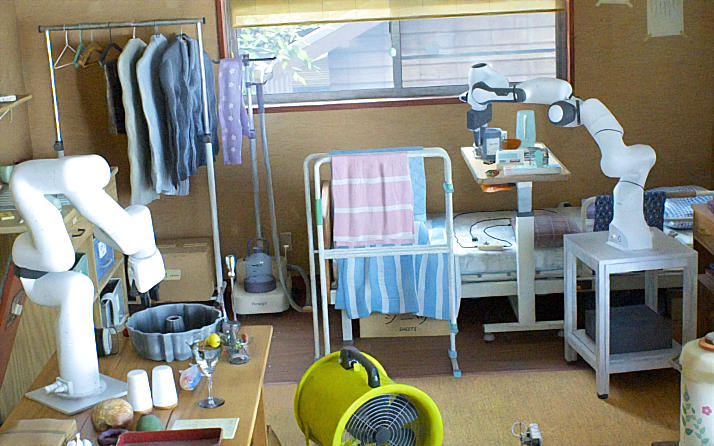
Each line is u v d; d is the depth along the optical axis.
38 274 2.849
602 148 4.487
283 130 5.922
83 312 2.840
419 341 5.216
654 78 5.868
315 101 5.960
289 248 6.042
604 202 4.991
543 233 5.157
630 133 5.934
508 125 5.921
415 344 5.180
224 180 5.982
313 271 4.848
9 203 4.706
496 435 4.201
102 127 5.914
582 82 5.871
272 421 4.430
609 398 4.481
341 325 5.488
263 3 5.796
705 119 5.918
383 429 3.680
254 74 5.556
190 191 5.995
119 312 5.396
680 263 4.392
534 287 5.043
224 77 5.508
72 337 2.841
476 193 6.004
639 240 4.429
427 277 5.127
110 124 5.473
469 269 5.164
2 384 4.490
